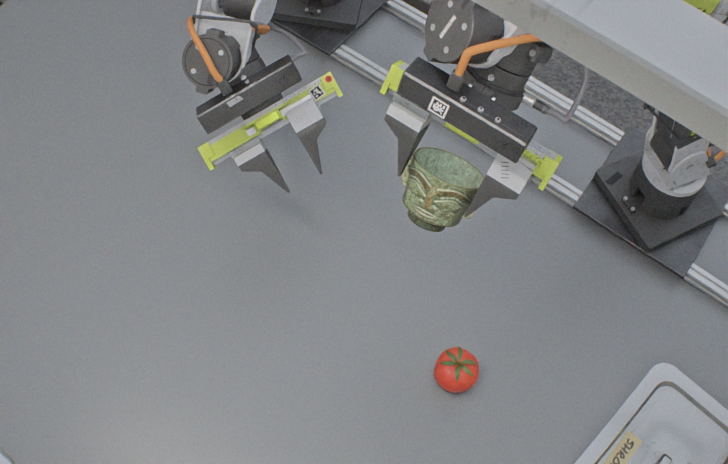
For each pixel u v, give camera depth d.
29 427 1.089
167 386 1.130
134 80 1.381
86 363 1.139
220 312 1.188
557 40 0.283
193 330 1.172
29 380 1.122
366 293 1.214
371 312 1.200
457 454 1.105
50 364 1.135
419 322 1.196
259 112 1.073
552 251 1.262
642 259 1.263
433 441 1.112
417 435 1.115
